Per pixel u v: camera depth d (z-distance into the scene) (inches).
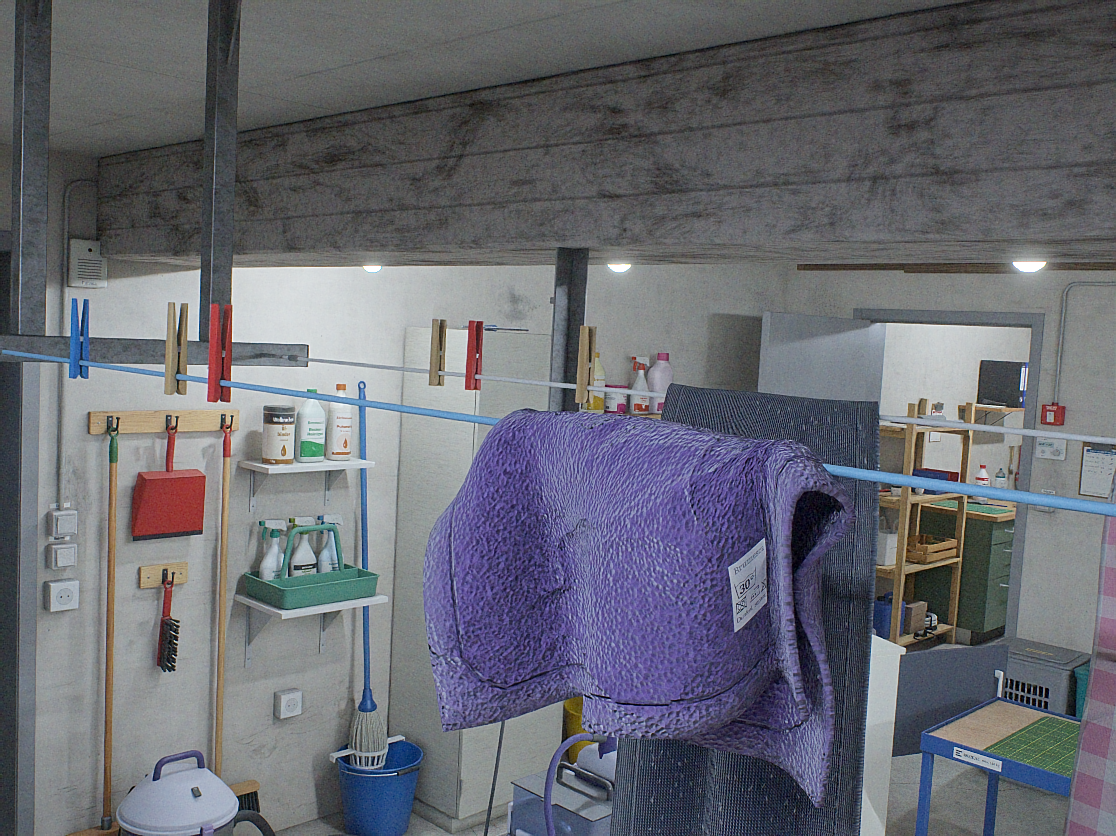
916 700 131.63
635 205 70.61
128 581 137.22
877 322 220.88
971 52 54.81
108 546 132.85
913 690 131.30
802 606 18.01
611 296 195.20
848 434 32.17
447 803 158.27
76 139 116.40
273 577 146.76
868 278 220.15
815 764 19.11
